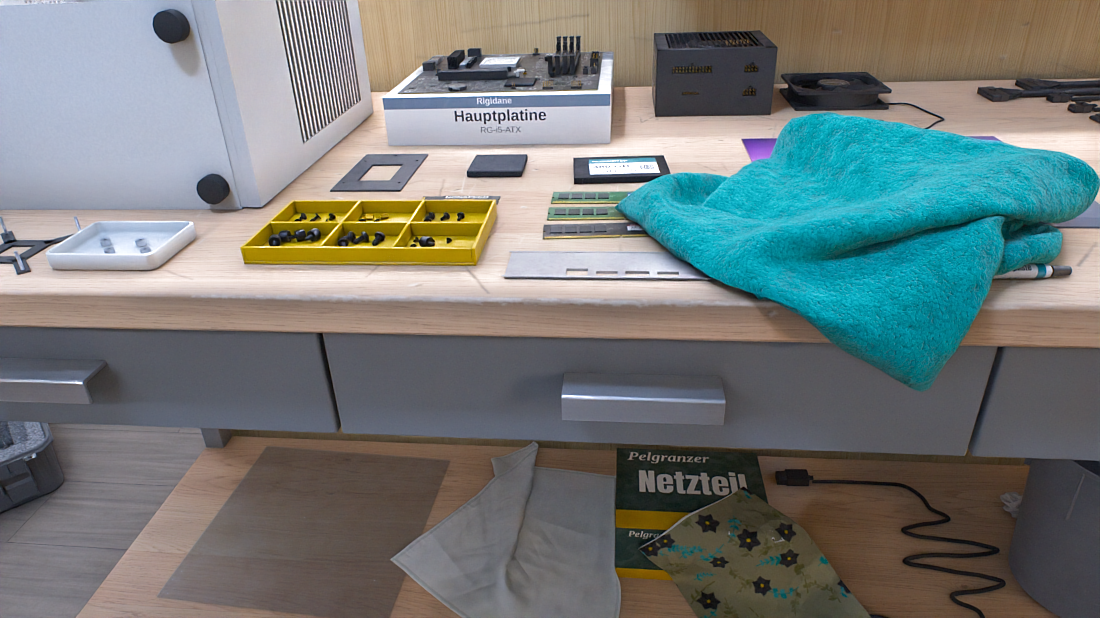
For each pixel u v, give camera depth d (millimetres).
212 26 662
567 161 837
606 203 714
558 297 550
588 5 1120
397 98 893
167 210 752
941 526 1256
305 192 782
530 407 640
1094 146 804
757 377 601
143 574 1239
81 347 664
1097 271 548
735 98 968
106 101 705
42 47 687
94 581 1459
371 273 599
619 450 1299
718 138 891
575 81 920
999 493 1318
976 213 513
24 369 661
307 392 660
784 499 1329
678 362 602
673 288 554
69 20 672
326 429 678
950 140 608
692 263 565
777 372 596
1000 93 985
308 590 1195
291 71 806
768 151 831
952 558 1195
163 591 1206
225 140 712
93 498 1671
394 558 1242
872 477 1368
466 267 602
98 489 1697
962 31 1080
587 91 875
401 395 650
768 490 1350
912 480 1357
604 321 552
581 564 1217
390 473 1436
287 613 1157
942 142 609
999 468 1374
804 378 596
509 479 1395
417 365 632
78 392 645
